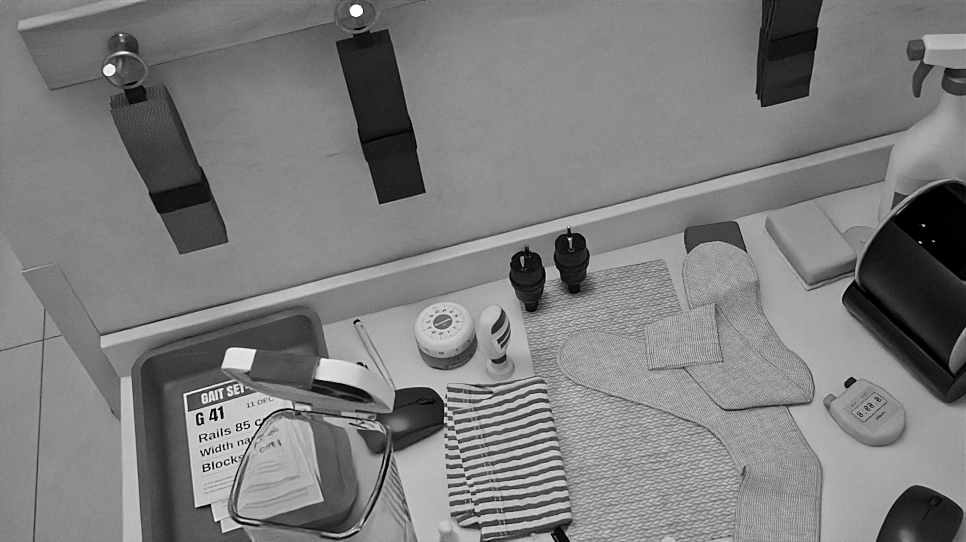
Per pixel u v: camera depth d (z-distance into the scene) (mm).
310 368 798
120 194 1140
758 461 1132
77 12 970
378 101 1045
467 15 1080
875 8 1194
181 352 1269
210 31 1009
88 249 1184
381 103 1048
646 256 1337
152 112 1000
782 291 1278
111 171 1117
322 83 1099
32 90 1029
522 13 1093
